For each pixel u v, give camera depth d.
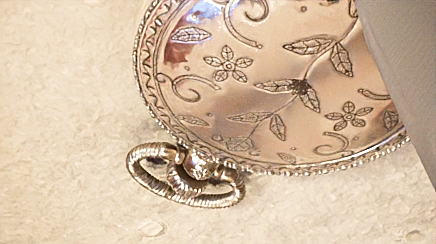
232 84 0.162
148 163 0.193
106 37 0.173
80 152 0.192
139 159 0.184
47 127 0.187
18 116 0.186
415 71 0.074
